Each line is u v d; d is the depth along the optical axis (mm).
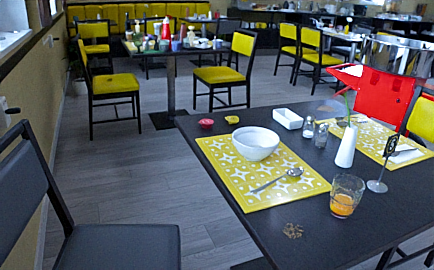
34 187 810
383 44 1571
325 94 3895
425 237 1582
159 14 5234
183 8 5339
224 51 2421
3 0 1715
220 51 2408
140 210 1756
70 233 1017
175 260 900
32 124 1695
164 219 1699
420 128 1353
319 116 1226
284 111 1197
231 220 1715
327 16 6164
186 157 2330
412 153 946
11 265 996
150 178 2058
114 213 1717
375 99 1770
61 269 827
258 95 3720
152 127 2787
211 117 1171
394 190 769
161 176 2086
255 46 2723
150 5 5132
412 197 740
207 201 1863
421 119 1350
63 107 3161
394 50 1532
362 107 1852
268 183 770
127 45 2488
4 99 1117
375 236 614
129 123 2847
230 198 732
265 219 665
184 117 1161
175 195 1903
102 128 2728
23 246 1167
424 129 1334
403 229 632
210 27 5859
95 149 2377
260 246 608
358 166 879
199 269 1392
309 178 808
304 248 587
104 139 2537
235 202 716
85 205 1761
